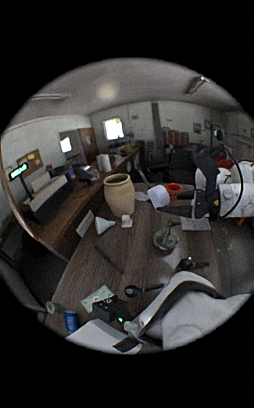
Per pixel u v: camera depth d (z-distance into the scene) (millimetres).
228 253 834
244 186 104
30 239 1217
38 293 588
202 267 308
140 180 2778
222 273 675
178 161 2957
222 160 853
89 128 2907
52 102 716
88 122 2834
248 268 470
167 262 373
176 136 2608
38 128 1105
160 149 3287
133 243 478
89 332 98
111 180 604
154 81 835
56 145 1882
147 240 480
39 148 1393
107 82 787
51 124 1425
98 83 749
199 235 437
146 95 1640
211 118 1805
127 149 1893
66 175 858
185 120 2303
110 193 508
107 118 2841
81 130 2568
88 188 745
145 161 3445
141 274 351
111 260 414
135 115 2629
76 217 583
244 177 125
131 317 104
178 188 674
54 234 405
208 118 1867
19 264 729
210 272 275
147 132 3019
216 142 2367
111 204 549
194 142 2754
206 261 322
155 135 3030
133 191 556
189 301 50
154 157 3595
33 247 1305
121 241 495
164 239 391
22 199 1207
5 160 572
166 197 239
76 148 3925
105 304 122
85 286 313
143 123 2806
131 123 2849
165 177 2201
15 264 684
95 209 795
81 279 339
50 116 1241
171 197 269
